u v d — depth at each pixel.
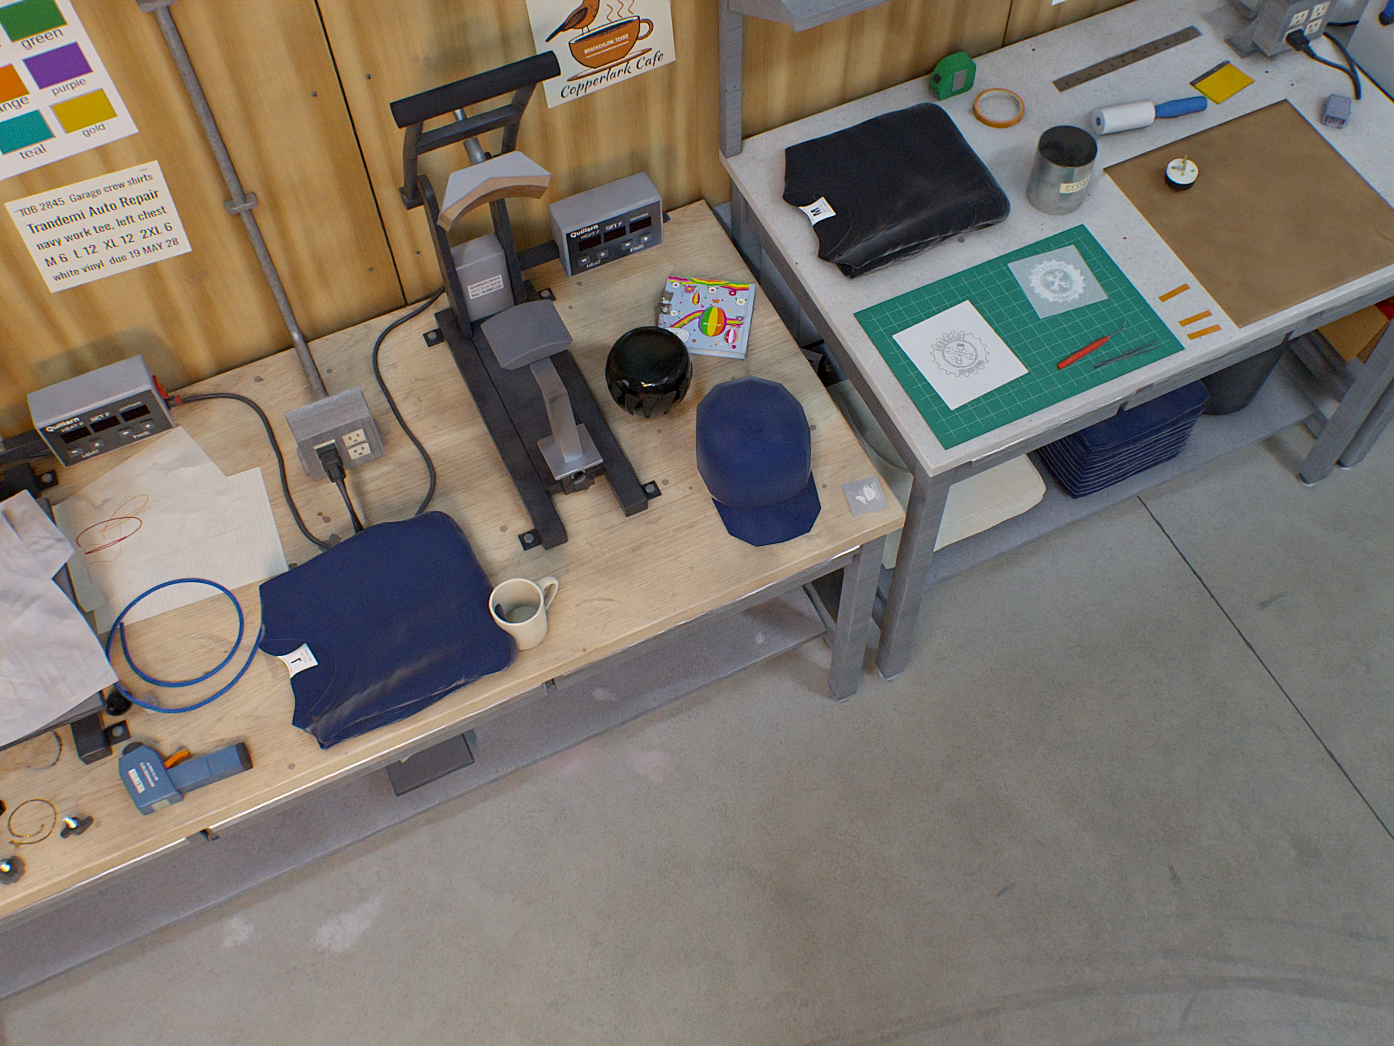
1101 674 3.056
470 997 2.717
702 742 2.982
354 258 2.485
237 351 2.536
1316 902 2.800
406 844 2.873
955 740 2.980
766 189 2.590
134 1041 2.680
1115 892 2.813
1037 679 3.051
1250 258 2.497
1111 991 2.715
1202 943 2.760
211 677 2.225
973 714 3.010
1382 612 3.128
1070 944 2.761
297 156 2.256
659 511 2.376
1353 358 3.242
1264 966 2.737
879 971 2.737
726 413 2.328
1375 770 2.940
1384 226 2.533
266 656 2.243
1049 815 2.895
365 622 2.242
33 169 2.063
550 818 2.899
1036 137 2.653
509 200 2.541
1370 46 2.817
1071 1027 2.681
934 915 2.792
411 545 2.269
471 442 2.450
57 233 2.168
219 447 2.449
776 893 2.817
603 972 2.740
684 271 2.645
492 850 2.866
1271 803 2.905
